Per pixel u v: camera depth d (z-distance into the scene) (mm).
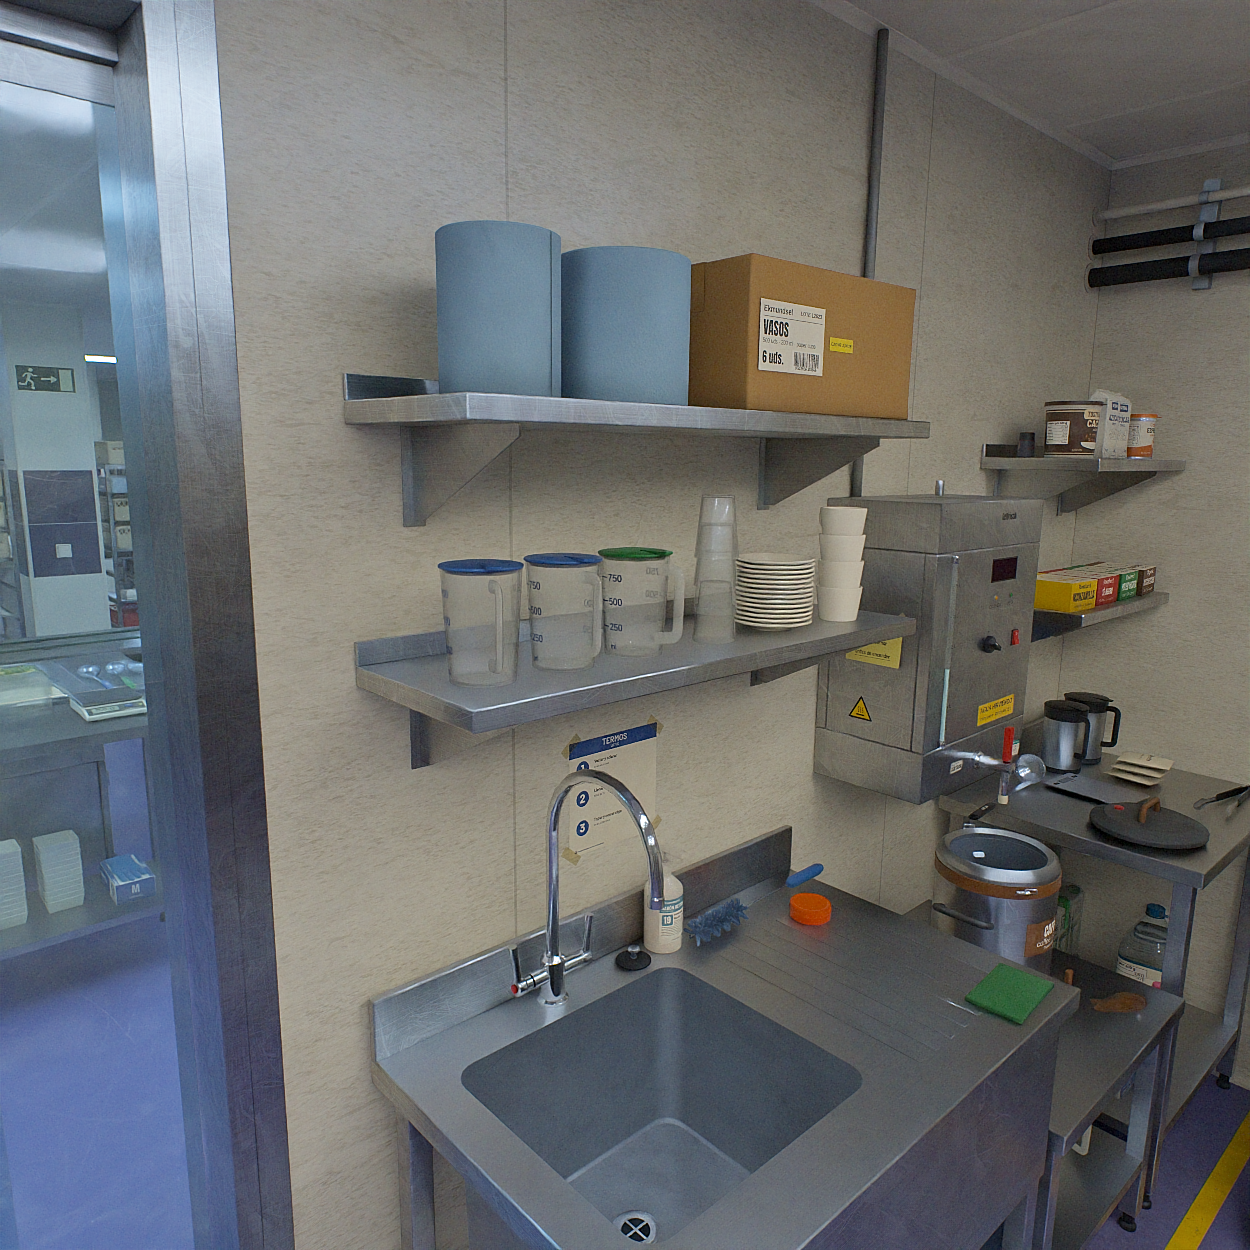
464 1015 1469
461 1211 1569
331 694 1269
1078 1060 1865
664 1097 1676
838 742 2029
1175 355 2624
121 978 3171
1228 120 2342
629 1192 1516
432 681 1203
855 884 2296
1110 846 2177
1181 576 2679
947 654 1886
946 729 1931
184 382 1074
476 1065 1380
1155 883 2832
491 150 1314
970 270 2241
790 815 2061
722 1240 1068
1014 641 2073
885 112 1922
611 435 1543
